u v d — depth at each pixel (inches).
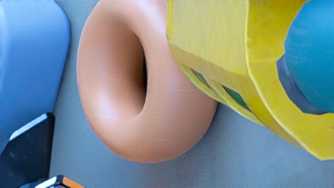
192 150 10.05
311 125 5.84
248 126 9.20
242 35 5.74
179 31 7.42
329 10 3.34
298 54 3.41
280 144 8.80
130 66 10.42
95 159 11.92
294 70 3.46
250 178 9.22
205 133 9.83
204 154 9.86
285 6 5.74
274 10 5.72
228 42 6.04
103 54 10.19
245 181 9.29
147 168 10.86
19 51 11.71
